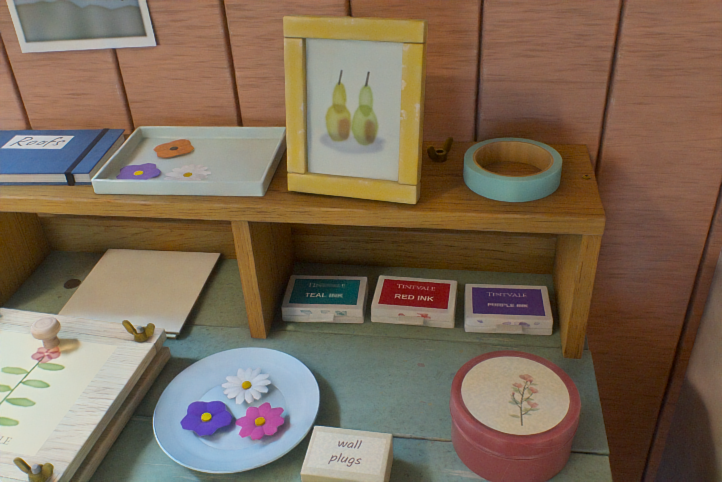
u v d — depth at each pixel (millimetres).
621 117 668
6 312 678
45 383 593
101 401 572
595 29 628
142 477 553
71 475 524
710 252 735
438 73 670
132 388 600
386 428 583
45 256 818
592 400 598
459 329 682
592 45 636
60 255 824
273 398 610
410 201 574
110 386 586
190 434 579
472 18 637
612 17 620
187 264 782
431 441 570
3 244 743
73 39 700
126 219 795
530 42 642
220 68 701
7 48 723
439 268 766
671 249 740
